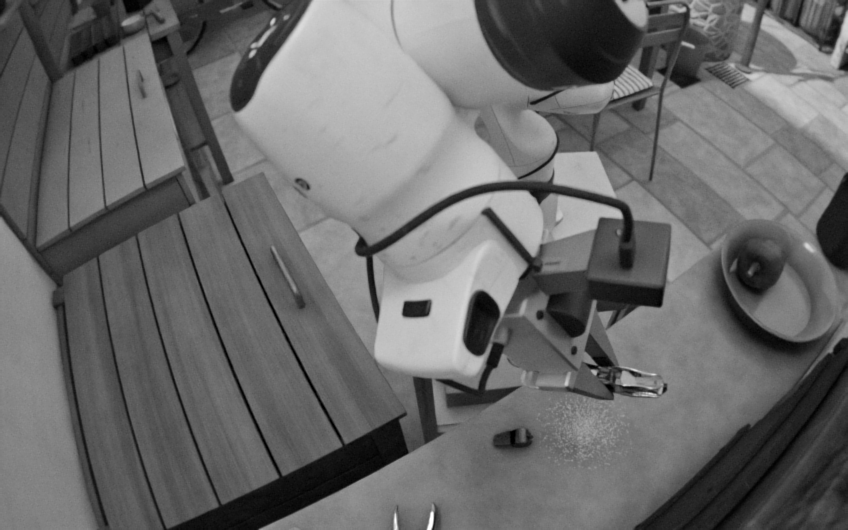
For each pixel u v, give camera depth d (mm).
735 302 682
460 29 224
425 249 254
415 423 1544
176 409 756
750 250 692
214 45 3224
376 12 243
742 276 717
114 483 668
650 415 630
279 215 1007
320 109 205
